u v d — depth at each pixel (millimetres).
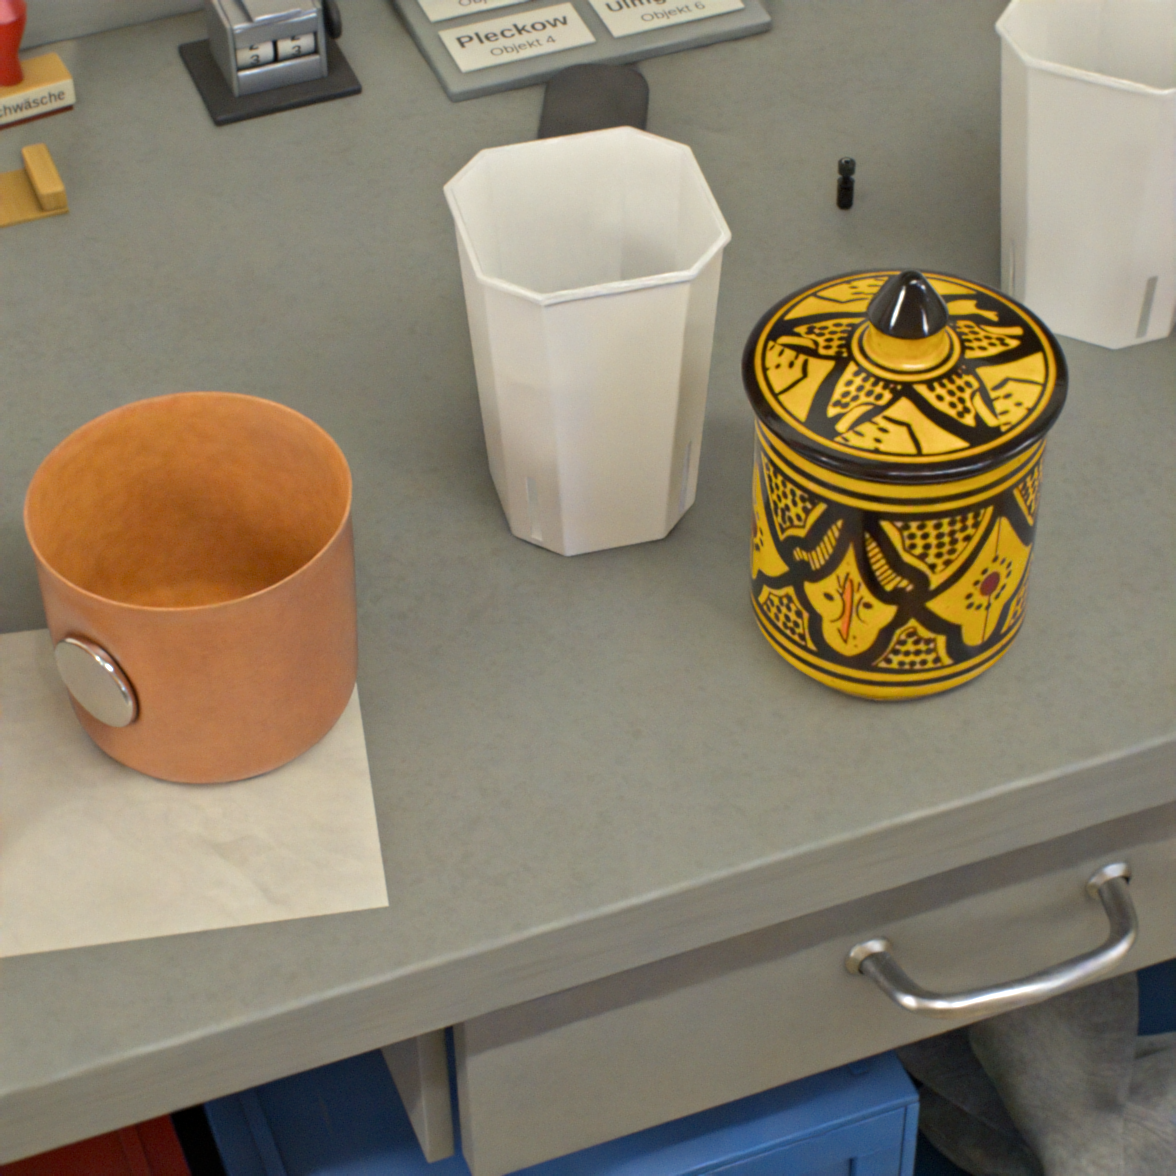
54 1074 1049
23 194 1417
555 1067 1201
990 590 1129
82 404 1310
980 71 1482
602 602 1214
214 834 1127
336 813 1134
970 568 1114
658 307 1145
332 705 1141
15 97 1449
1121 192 1261
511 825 1128
